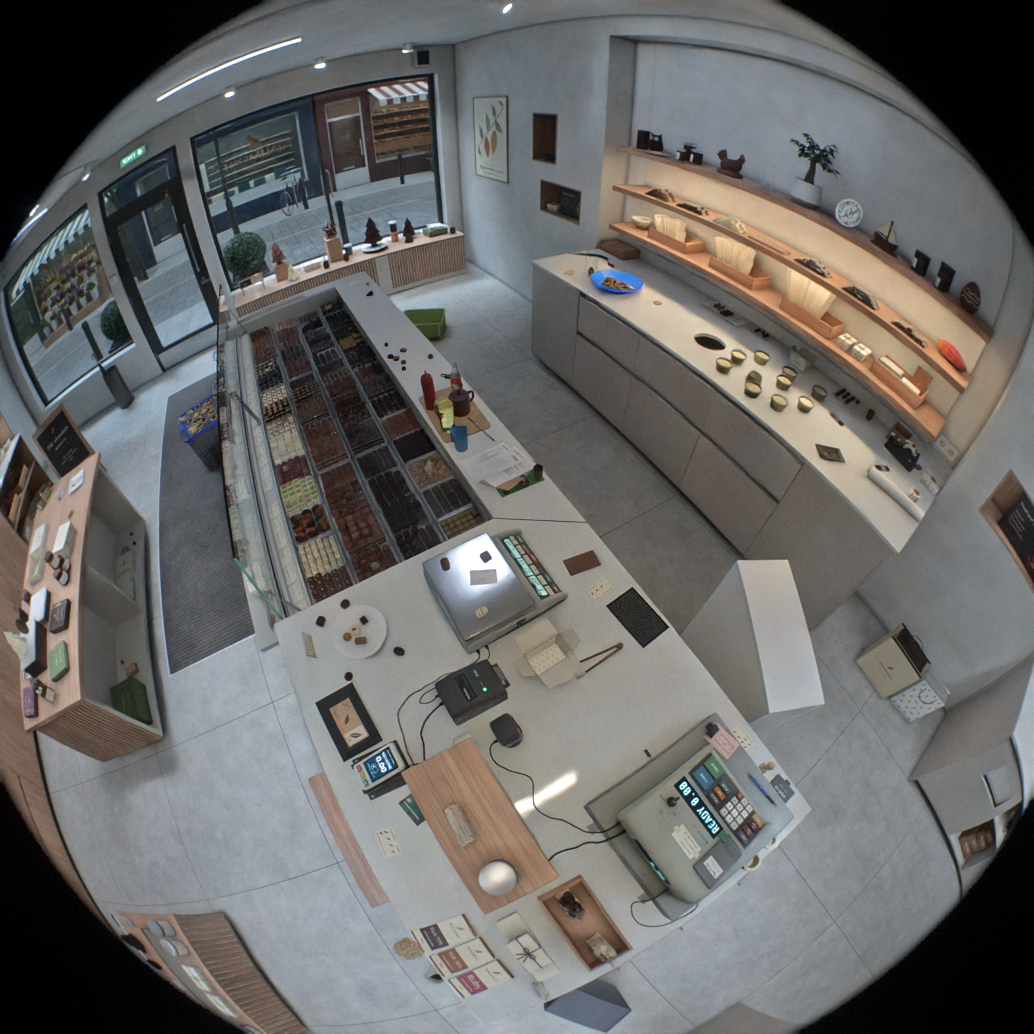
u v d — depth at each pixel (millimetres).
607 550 1543
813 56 812
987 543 1388
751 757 1102
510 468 1759
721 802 897
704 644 1882
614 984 1195
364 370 2398
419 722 1192
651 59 1813
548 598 1346
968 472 1413
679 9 1037
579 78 2174
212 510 2766
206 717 1914
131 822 1430
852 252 1665
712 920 1361
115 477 3009
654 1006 1078
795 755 1823
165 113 1548
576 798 1065
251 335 2734
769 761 1088
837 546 1799
